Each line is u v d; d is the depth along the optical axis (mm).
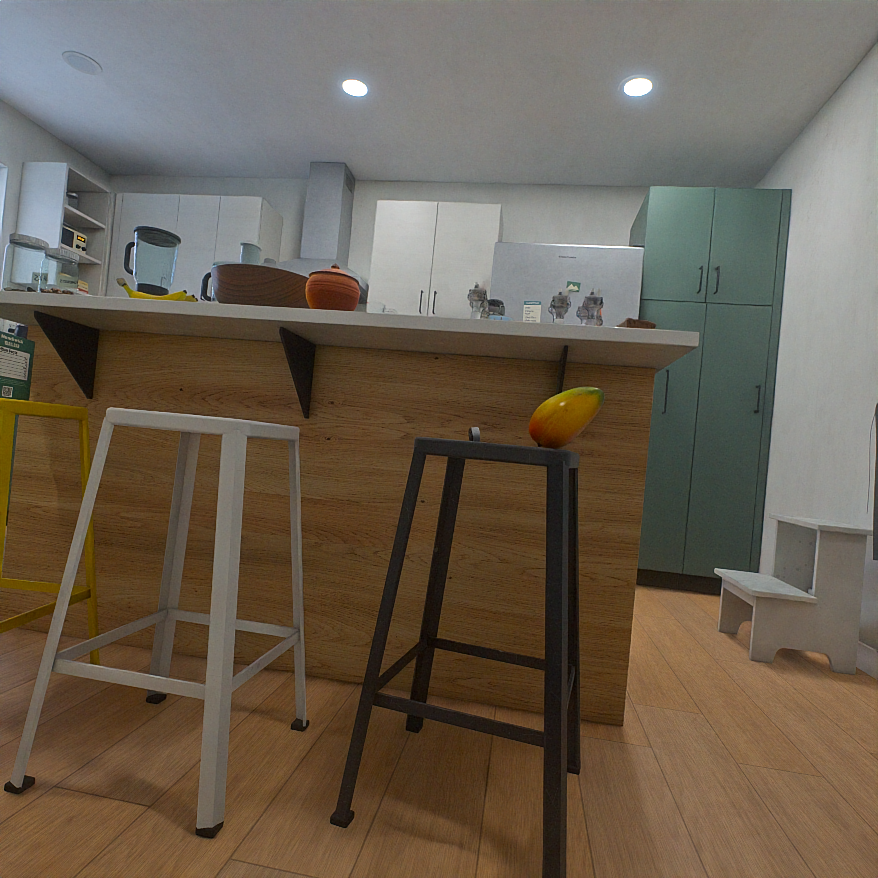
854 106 2431
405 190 3899
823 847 999
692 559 2992
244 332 1446
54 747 1078
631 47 2461
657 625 2327
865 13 2170
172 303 1289
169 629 1290
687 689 1669
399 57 2665
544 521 1427
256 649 1532
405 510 972
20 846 826
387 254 3565
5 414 1107
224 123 3386
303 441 1527
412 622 1470
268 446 1542
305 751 1147
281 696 1378
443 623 1458
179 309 1286
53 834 856
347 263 3925
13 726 1136
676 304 3039
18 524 1651
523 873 868
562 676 869
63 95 3252
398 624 1475
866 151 2304
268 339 1519
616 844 955
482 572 1447
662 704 1545
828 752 1358
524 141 3272
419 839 921
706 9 2222
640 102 2825
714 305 3010
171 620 1288
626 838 973
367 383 1505
